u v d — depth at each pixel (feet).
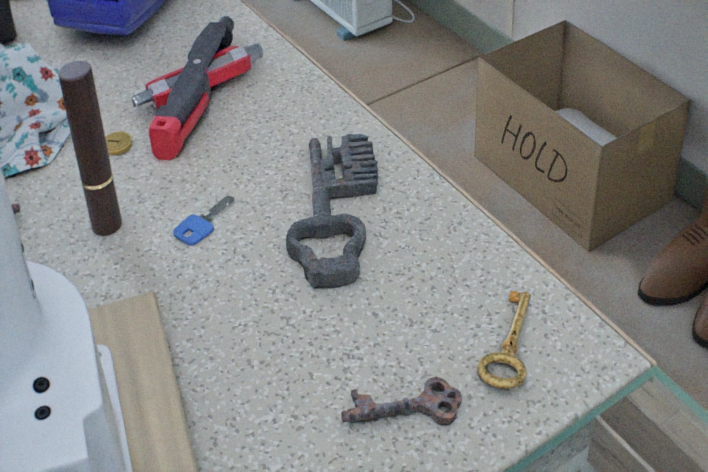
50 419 1.342
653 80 6.832
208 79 2.441
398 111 8.069
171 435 1.641
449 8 8.907
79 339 1.456
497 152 7.273
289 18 9.318
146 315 1.856
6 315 1.323
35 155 2.291
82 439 1.315
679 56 6.677
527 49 7.343
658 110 6.891
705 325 5.955
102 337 1.816
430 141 7.741
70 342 1.452
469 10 8.686
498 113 7.090
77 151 1.986
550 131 6.629
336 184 2.157
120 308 1.872
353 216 2.065
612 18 7.137
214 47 2.528
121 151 2.330
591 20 7.346
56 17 2.692
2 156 2.309
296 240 2.012
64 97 1.917
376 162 2.215
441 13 9.048
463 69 8.519
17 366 1.369
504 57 7.233
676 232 6.830
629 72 7.021
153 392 1.713
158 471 1.586
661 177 6.832
